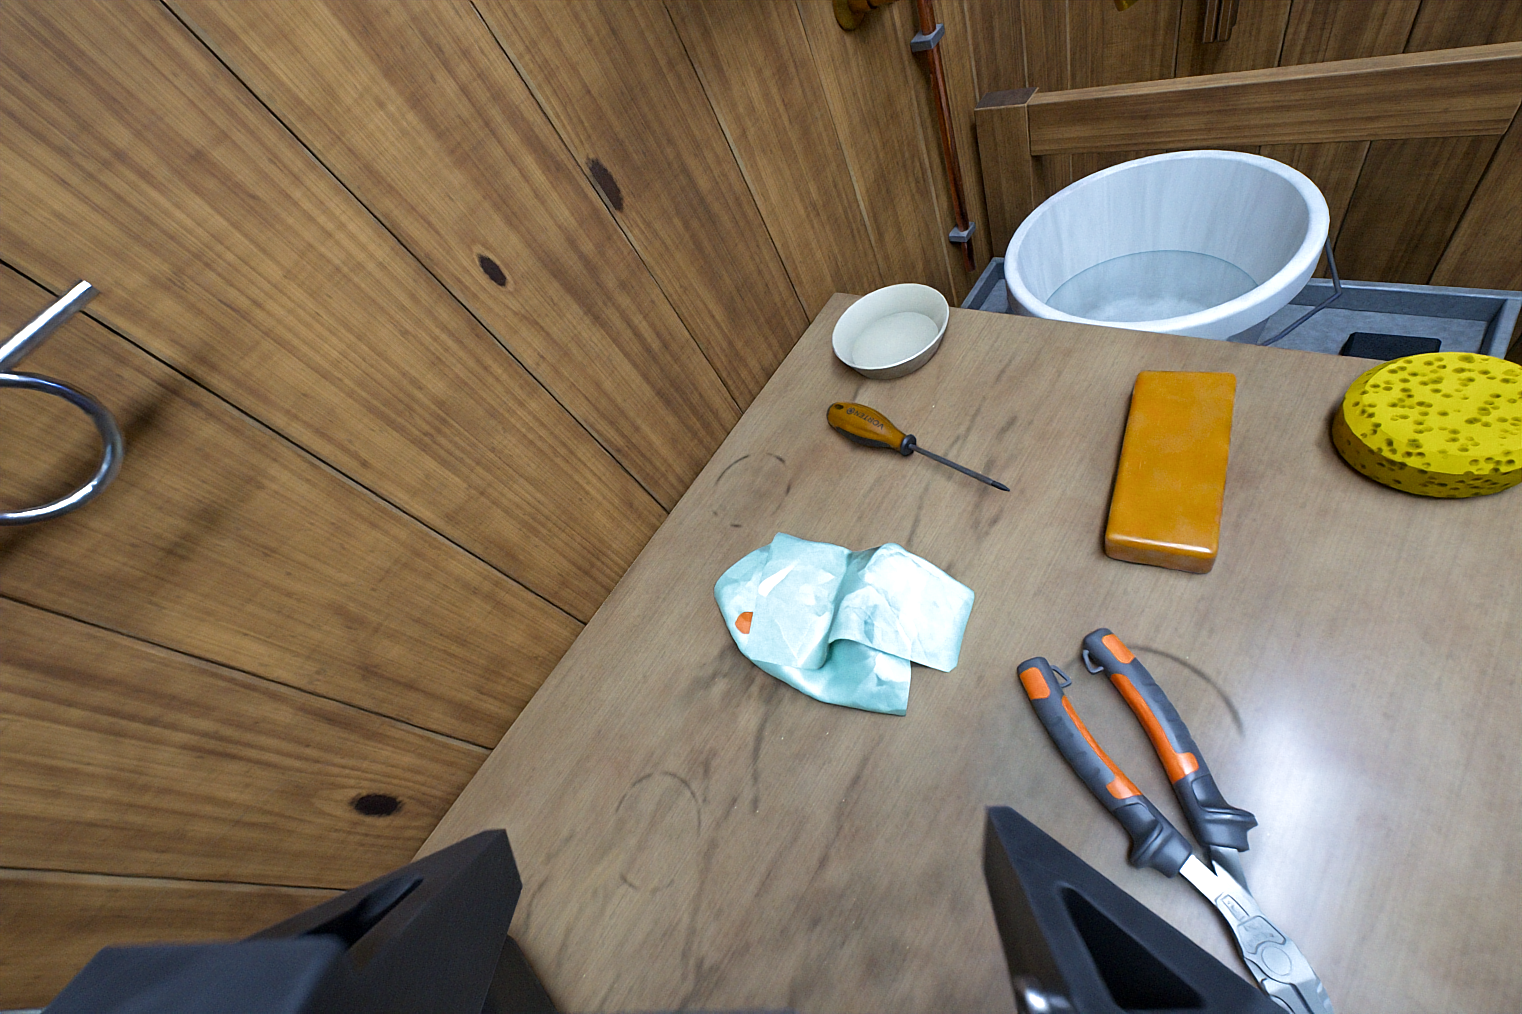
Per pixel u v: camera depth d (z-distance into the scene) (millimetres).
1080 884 97
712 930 398
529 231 450
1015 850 104
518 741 550
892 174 741
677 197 533
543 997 397
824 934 370
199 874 423
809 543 507
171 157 310
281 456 382
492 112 408
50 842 359
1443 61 522
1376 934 278
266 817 443
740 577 510
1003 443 503
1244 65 969
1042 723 381
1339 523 372
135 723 371
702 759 465
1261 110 620
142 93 296
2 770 335
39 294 293
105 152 294
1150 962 87
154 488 344
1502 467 325
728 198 573
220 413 355
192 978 70
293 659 424
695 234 559
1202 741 343
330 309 377
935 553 476
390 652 472
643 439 589
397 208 386
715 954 390
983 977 329
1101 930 94
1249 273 662
